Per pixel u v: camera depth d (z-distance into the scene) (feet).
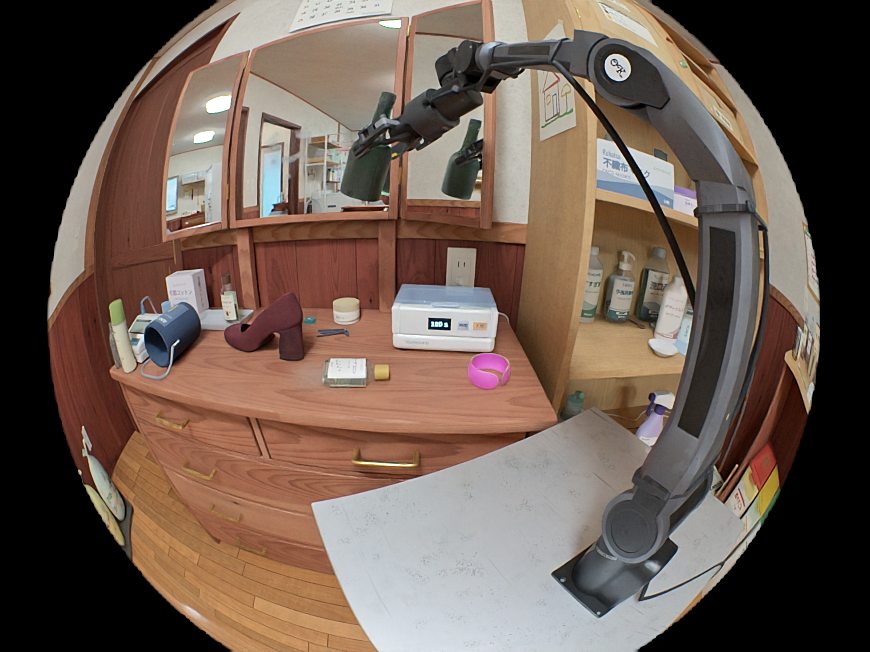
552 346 1.987
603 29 1.000
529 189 2.486
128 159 2.226
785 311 1.922
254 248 2.599
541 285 2.219
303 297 2.785
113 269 2.858
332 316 2.611
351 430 1.592
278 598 2.014
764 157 1.303
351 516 0.962
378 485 1.759
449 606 0.646
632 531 0.473
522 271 2.725
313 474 1.735
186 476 1.893
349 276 2.724
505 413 1.550
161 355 1.721
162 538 1.900
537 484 1.118
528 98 2.173
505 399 1.659
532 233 2.402
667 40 0.790
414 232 2.564
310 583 2.369
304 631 1.635
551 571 0.739
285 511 1.932
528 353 2.485
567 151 1.623
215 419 1.596
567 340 1.767
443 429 1.499
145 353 1.676
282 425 1.590
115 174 2.212
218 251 2.589
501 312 2.862
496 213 2.566
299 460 1.691
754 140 1.399
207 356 1.873
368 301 2.810
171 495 2.809
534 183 2.286
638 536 0.452
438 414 1.538
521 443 1.345
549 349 2.037
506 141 2.334
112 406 3.005
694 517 0.740
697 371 0.421
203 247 2.531
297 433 1.608
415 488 1.110
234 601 1.637
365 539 0.877
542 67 0.730
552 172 1.900
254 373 1.753
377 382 1.771
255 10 1.386
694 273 2.647
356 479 1.740
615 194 1.460
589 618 0.495
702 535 0.608
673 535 0.710
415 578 0.747
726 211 0.313
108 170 1.921
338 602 2.200
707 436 0.385
